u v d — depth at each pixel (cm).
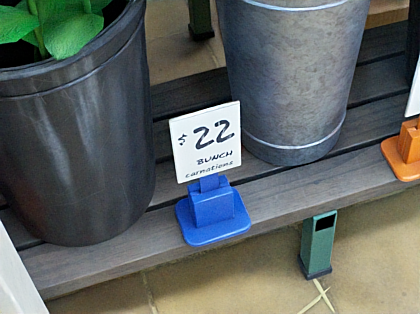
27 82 52.5
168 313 86.4
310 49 63.4
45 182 63.7
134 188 70.8
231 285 88.2
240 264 89.8
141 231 75.2
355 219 92.8
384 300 86.1
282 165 79.3
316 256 84.4
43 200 66.3
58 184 64.1
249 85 69.9
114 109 60.0
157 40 113.6
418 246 90.1
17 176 63.5
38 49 56.4
